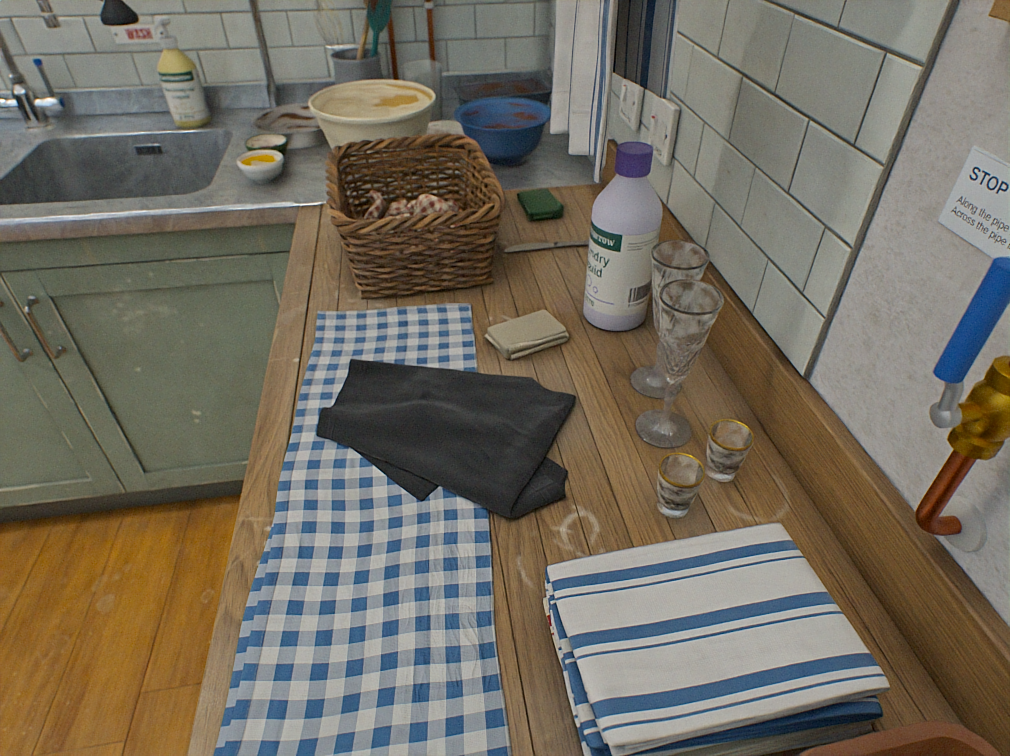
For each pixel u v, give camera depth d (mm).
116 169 1629
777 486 717
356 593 617
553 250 1127
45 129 1602
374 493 710
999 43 459
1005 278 362
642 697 475
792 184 697
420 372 861
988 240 478
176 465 1716
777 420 750
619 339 926
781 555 569
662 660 498
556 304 997
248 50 1650
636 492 711
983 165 476
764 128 739
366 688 548
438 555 648
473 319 969
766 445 763
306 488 715
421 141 1169
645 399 827
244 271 1386
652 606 533
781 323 743
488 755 507
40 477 1675
